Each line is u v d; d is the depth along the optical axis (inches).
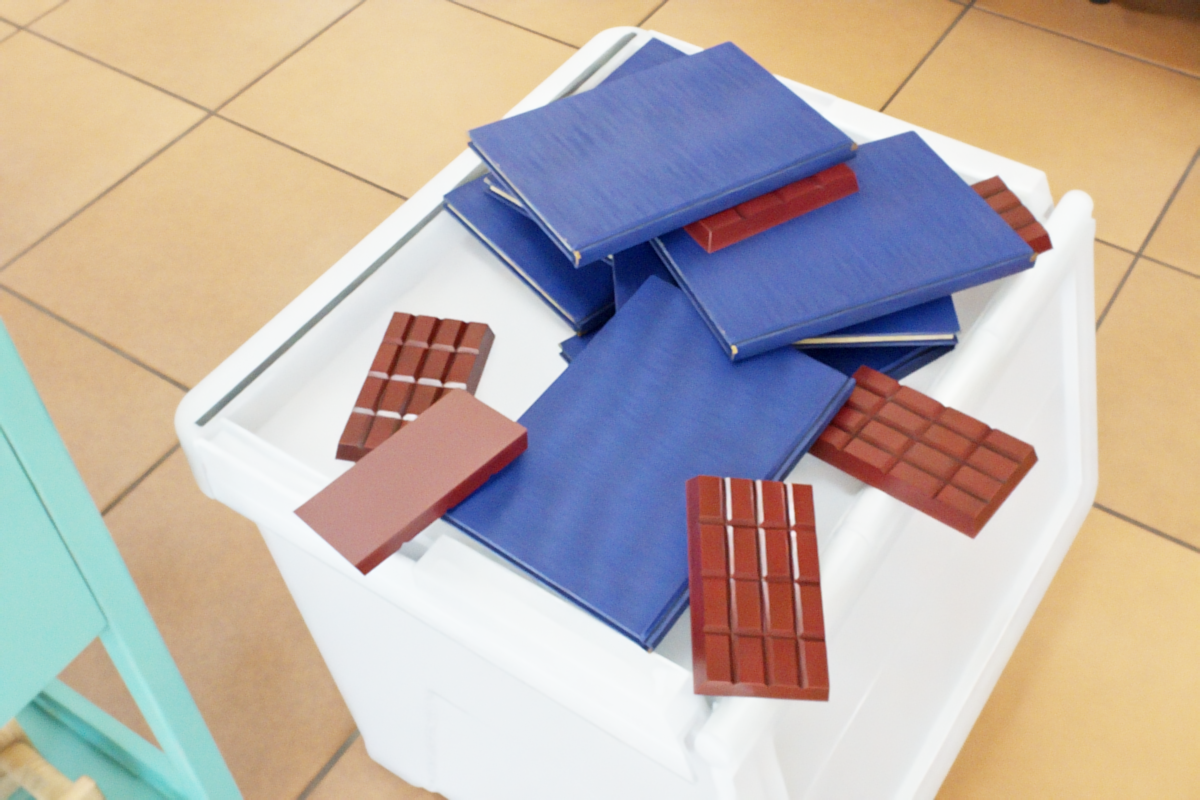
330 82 64.90
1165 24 66.48
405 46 66.70
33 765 34.78
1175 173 59.18
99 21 68.71
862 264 30.21
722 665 24.47
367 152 61.36
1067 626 44.46
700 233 30.55
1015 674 43.35
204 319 54.63
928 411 28.51
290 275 56.20
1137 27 66.37
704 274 29.98
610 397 28.40
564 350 31.36
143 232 58.15
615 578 25.76
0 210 59.31
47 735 37.30
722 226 30.35
